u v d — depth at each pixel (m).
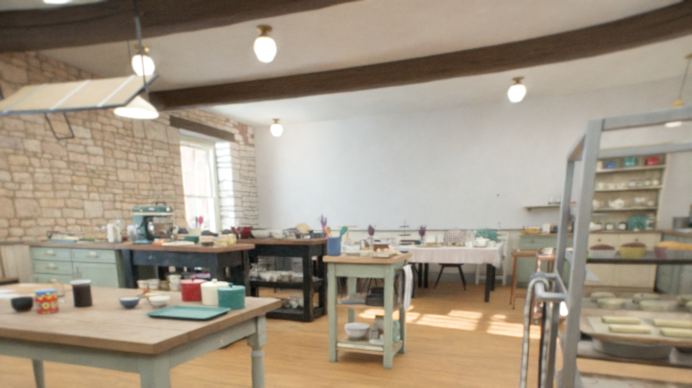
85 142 6.040
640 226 7.169
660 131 7.088
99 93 3.984
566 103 7.433
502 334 4.810
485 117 7.883
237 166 9.065
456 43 5.067
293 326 5.233
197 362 3.992
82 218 6.049
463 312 5.889
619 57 5.861
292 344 4.500
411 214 8.624
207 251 4.179
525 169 7.797
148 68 5.130
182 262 4.369
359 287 8.021
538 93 7.296
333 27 4.577
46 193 5.611
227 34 4.749
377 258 3.586
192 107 6.839
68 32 4.340
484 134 7.933
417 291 7.530
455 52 5.304
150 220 4.511
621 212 7.406
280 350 4.304
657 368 3.770
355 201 8.986
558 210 7.726
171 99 6.811
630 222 7.234
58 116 5.708
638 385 1.526
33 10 4.434
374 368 3.772
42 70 5.544
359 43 4.996
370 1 4.056
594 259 1.281
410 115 8.325
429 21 4.487
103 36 4.250
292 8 3.619
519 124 7.717
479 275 8.190
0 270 5.150
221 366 3.874
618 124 0.941
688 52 6.016
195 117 7.889
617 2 4.404
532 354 4.132
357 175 8.879
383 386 3.378
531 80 6.571
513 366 3.813
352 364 3.877
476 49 5.221
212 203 8.984
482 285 8.063
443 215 8.412
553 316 1.604
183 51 5.242
